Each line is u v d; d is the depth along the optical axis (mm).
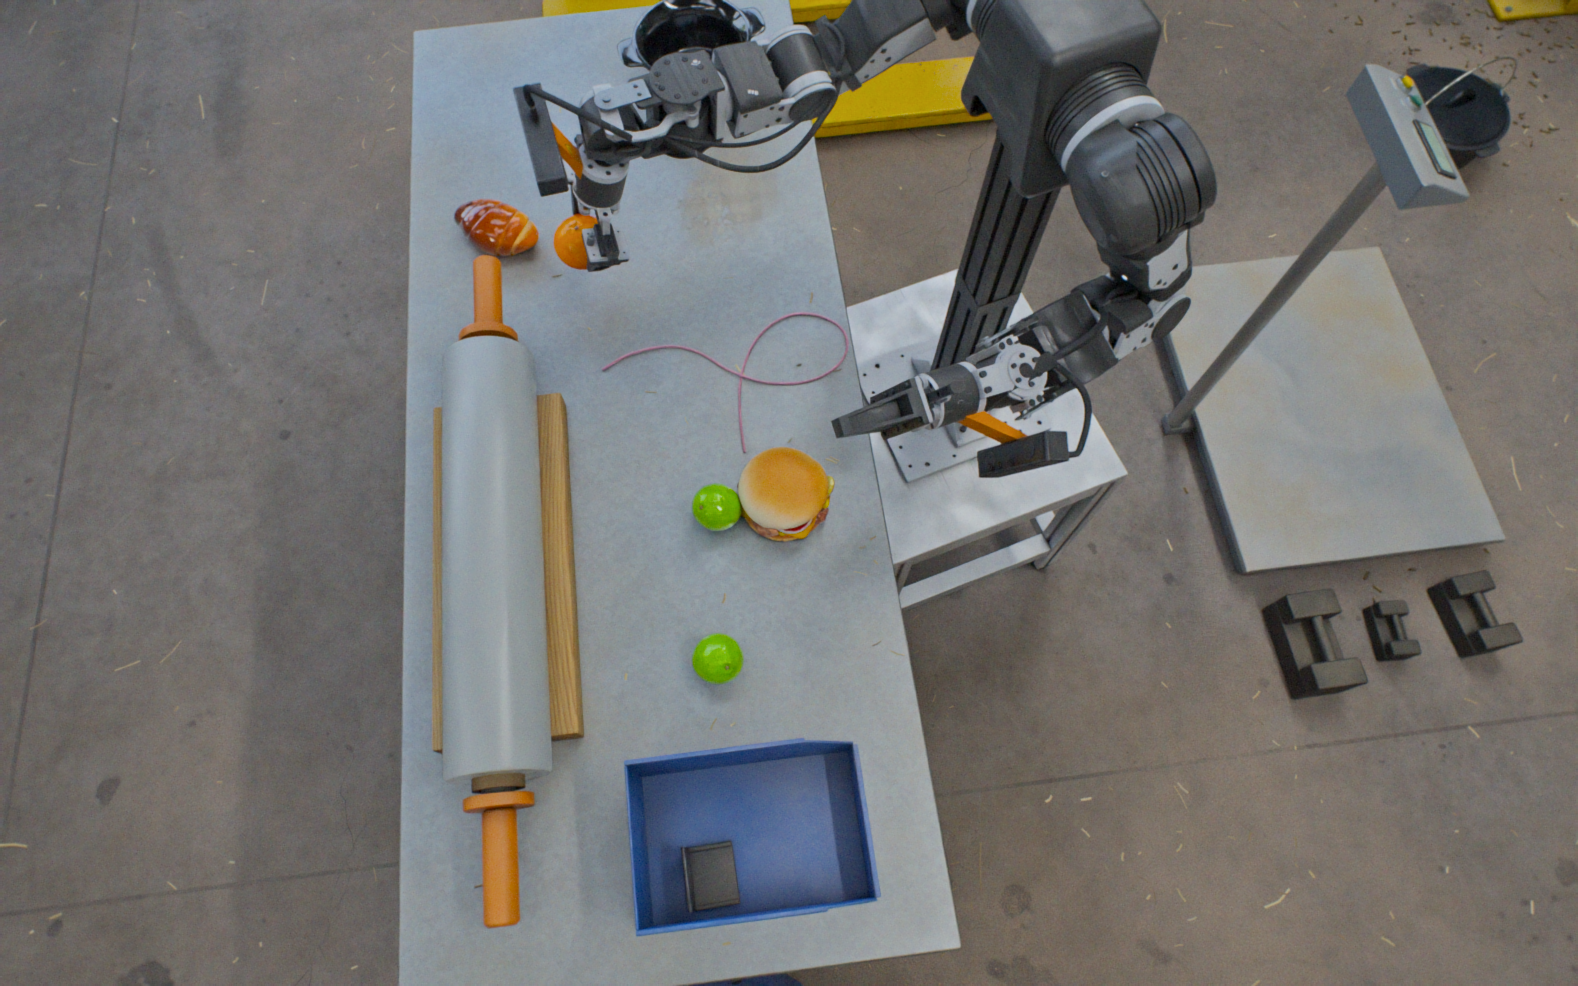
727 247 1270
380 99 2472
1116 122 864
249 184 2380
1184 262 994
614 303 1241
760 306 1235
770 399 1185
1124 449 2066
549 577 1072
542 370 1207
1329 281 2123
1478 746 1824
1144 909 1732
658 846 994
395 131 2431
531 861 995
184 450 2113
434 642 1047
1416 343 2062
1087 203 878
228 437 2122
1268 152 2351
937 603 1949
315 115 2457
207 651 1945
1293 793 1800
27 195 2382
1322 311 2095
